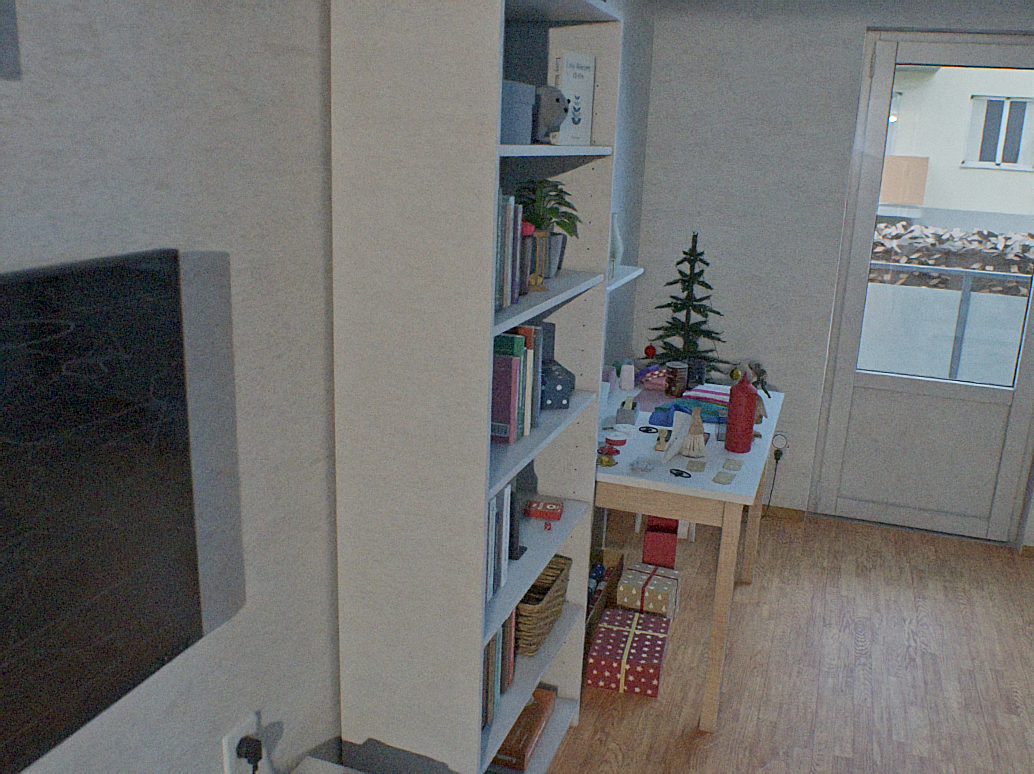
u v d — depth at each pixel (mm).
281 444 1552
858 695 2786
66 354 1003
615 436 2703
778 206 3814
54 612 1031
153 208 1190
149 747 1314
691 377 3311
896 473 4033
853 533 3980
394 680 1782
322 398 1662
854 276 3870
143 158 1161
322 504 1709
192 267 1279
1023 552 3794
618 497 2516
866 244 3823
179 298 1170
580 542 2447
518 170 2258
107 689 1128
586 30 2121
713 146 3845
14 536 964
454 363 1571
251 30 1331
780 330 3934
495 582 1899
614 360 3875
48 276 966
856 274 3866
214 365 1354
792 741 2558
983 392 3804
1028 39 3457
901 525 4053
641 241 4046
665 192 3959
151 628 1195
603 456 2527
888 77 3640
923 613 3301
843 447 4059
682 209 3952
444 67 1451
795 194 3780
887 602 3375
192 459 1333
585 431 2365
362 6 1472
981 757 2502
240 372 1417
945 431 3919
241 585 1490
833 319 3963
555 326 2324
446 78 1454
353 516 1720
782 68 3678
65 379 1006
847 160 3680
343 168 1553
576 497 2419
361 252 1580
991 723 2657
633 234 3919
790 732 2598
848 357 3959
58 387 998
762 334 3965
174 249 1153
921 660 2990
